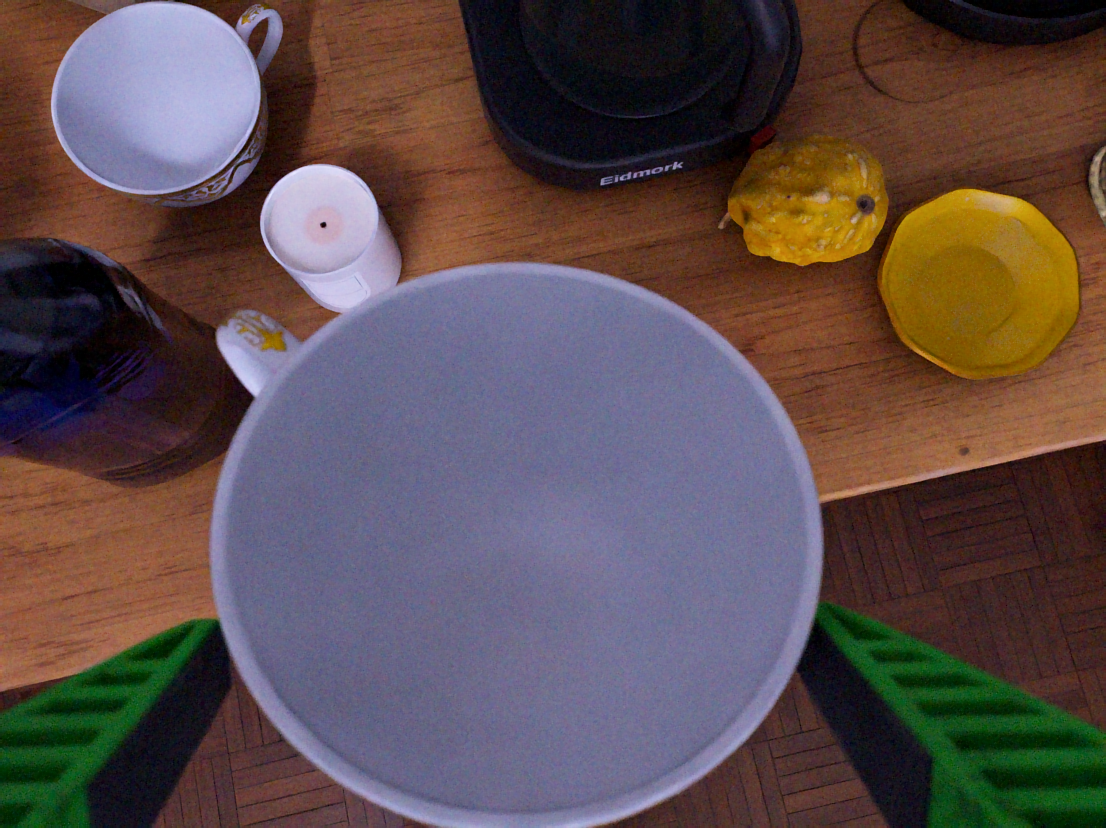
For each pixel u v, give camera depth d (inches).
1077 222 18.98
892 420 18.31
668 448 7.47
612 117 17.90
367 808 50.71
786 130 19.40
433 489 7.84
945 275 18.65
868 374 18.48
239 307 18.86
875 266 18.86
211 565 5.54
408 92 19.64
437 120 19.52
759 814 50.44
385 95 19.63
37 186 19.35
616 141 17.88
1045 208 19.04
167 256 19.06
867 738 4.90
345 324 6.47
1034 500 53.20
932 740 4.30
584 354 7.39
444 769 6.29
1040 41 19.46
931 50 19.67
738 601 6.69
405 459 7.64
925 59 19.63
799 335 18.63
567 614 7.63
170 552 18.02
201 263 19.03
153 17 17.77
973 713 4.74
